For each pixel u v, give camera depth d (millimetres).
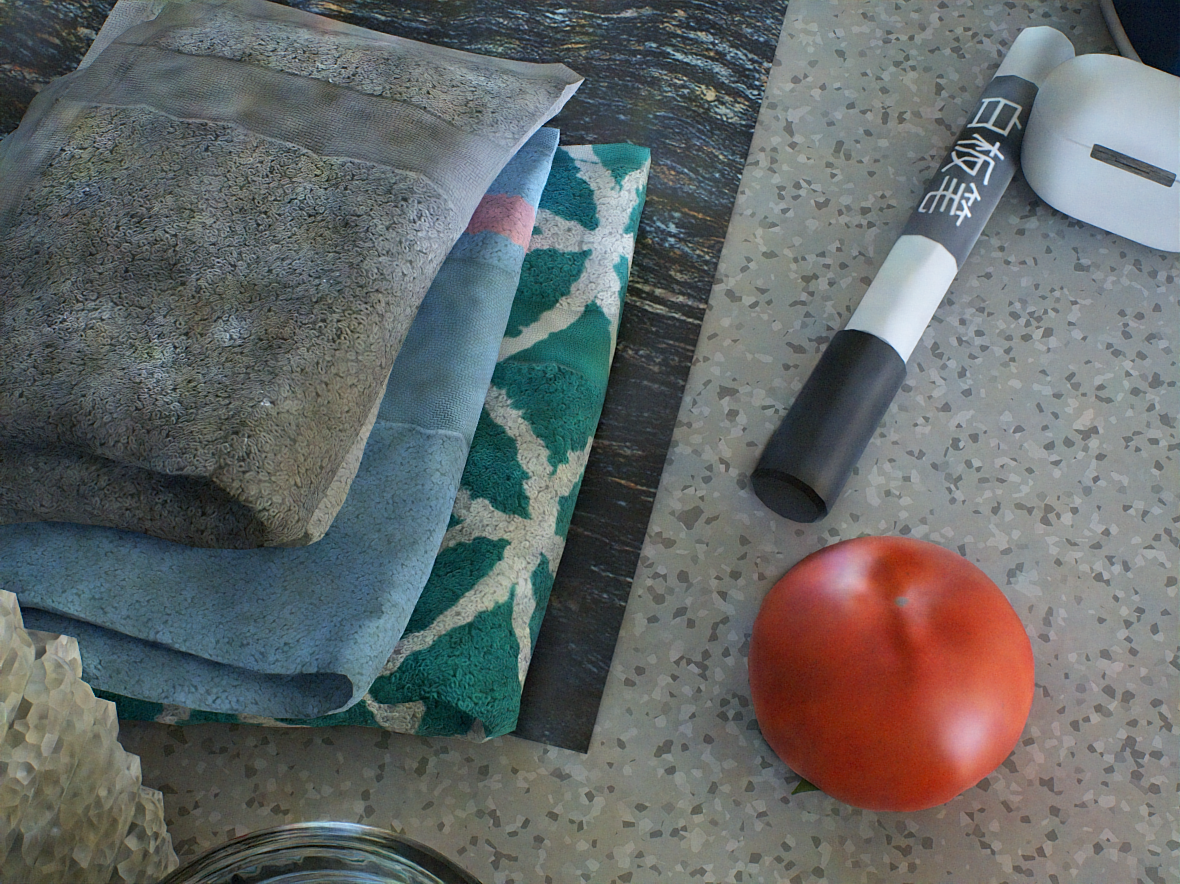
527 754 421
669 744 421
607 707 426
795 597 392
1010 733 386
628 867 409
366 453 426
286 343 403
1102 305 471
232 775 420
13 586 405
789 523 446
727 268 478
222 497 402
